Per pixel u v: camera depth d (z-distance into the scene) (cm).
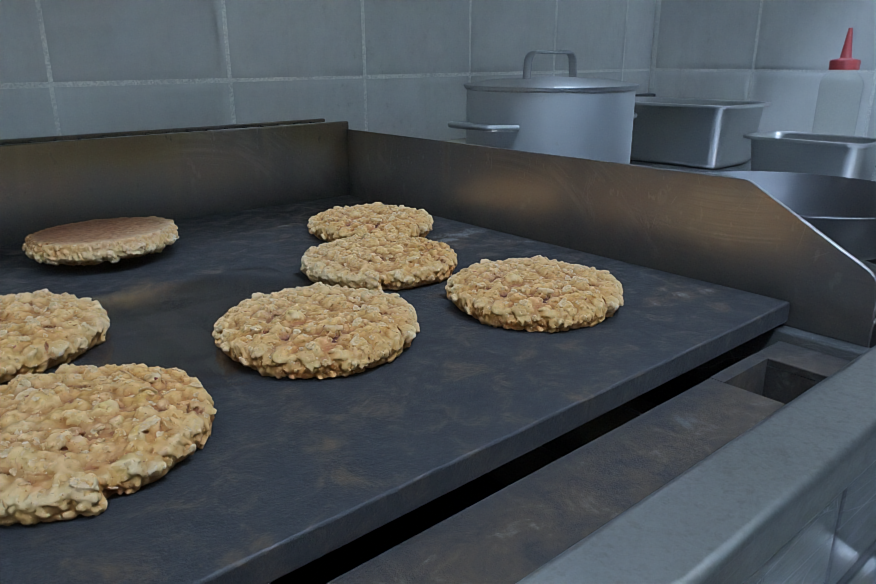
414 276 55.6
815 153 96.1
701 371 58.8
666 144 118.3
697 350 45.2
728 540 27.1
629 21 139.7
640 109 120.1
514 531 32.0
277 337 41.3
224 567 25.7
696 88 141.1
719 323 48.8
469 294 50.1
